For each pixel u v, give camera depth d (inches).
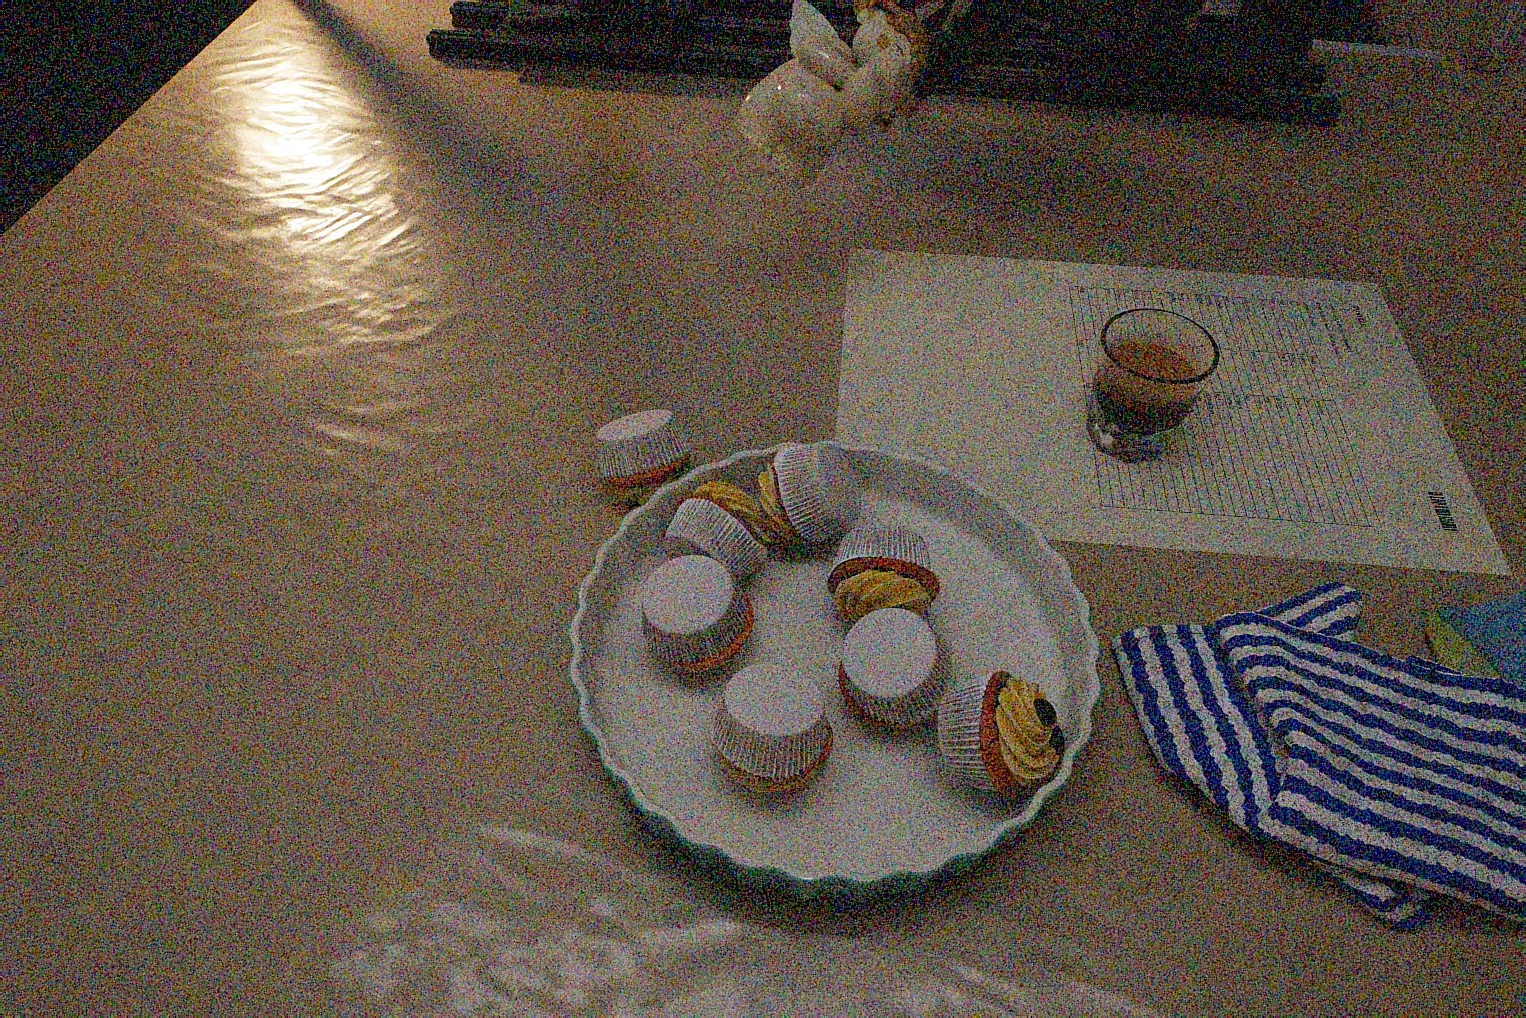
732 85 41.50
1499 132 39.59
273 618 24.52
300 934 19.72
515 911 20.05
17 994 18.94
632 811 21.41
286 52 43.39
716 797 21.25
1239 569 25.58
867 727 22.31
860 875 18.73
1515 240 34.86
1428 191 36.79
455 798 21.57
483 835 21.05
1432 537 26.26
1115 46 40.81
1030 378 30.12
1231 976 19.28
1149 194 36.49
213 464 27.79
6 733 22.47
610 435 25.71
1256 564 25.69
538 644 24.08
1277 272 33.56
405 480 27.43
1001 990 19.12
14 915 19.89
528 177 37.03
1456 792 20.20
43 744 22.31
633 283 33.00
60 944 19.54
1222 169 37.61
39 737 22.42
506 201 36.03
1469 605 24.88
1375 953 19.54
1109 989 19.13
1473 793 20.26
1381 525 26.51
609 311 32.07
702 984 19.18
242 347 30.93
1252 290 32.90
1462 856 19.18
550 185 36.69
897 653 21.16
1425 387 29.96
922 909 20.11
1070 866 20.67
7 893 20.17
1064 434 28.62
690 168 37.44
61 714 22.79
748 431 28.67
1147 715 22.25
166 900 20.12
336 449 28.16
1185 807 21.49
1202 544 26.08
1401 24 65.62
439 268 33.50
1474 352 31.02
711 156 37.98
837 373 30.24
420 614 24.61
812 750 20.23
